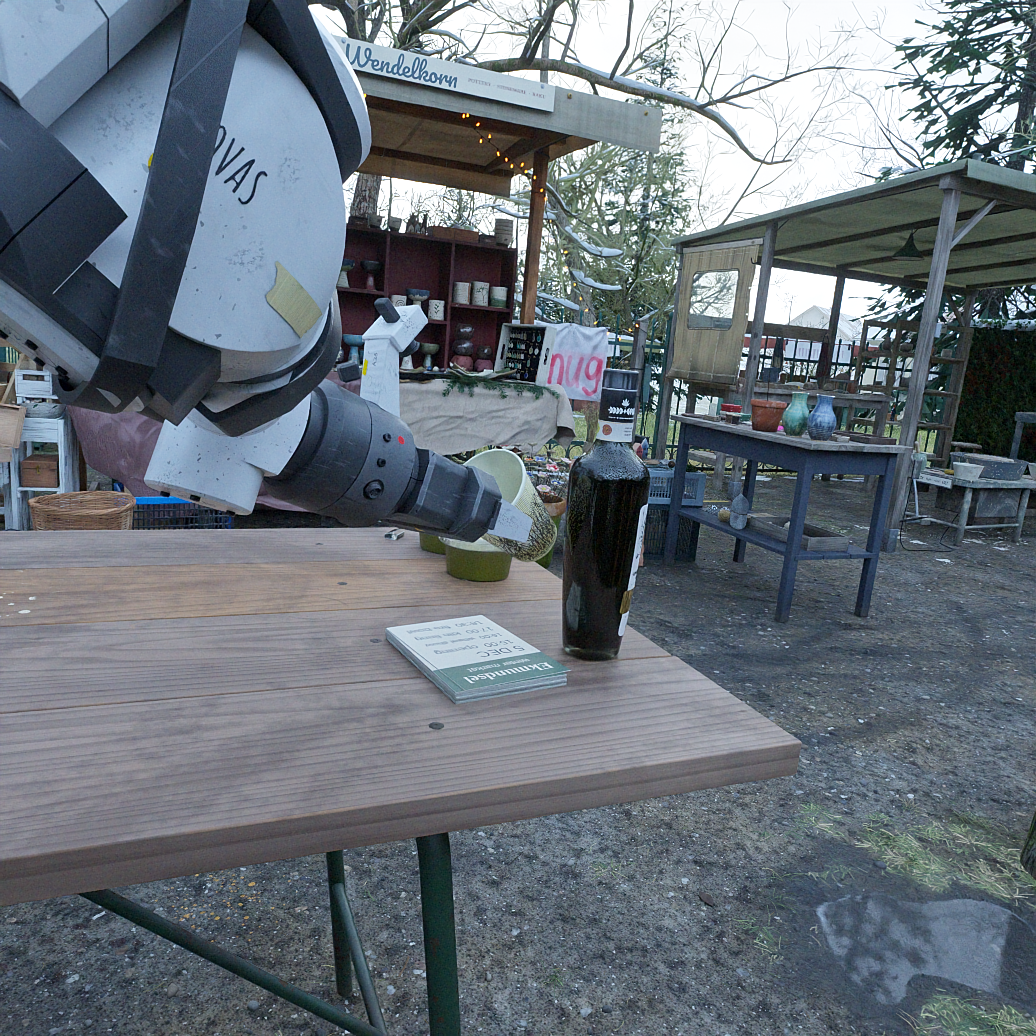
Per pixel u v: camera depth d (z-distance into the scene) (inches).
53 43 7.43
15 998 48.37
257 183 9.56
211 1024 47.77
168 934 32.19
